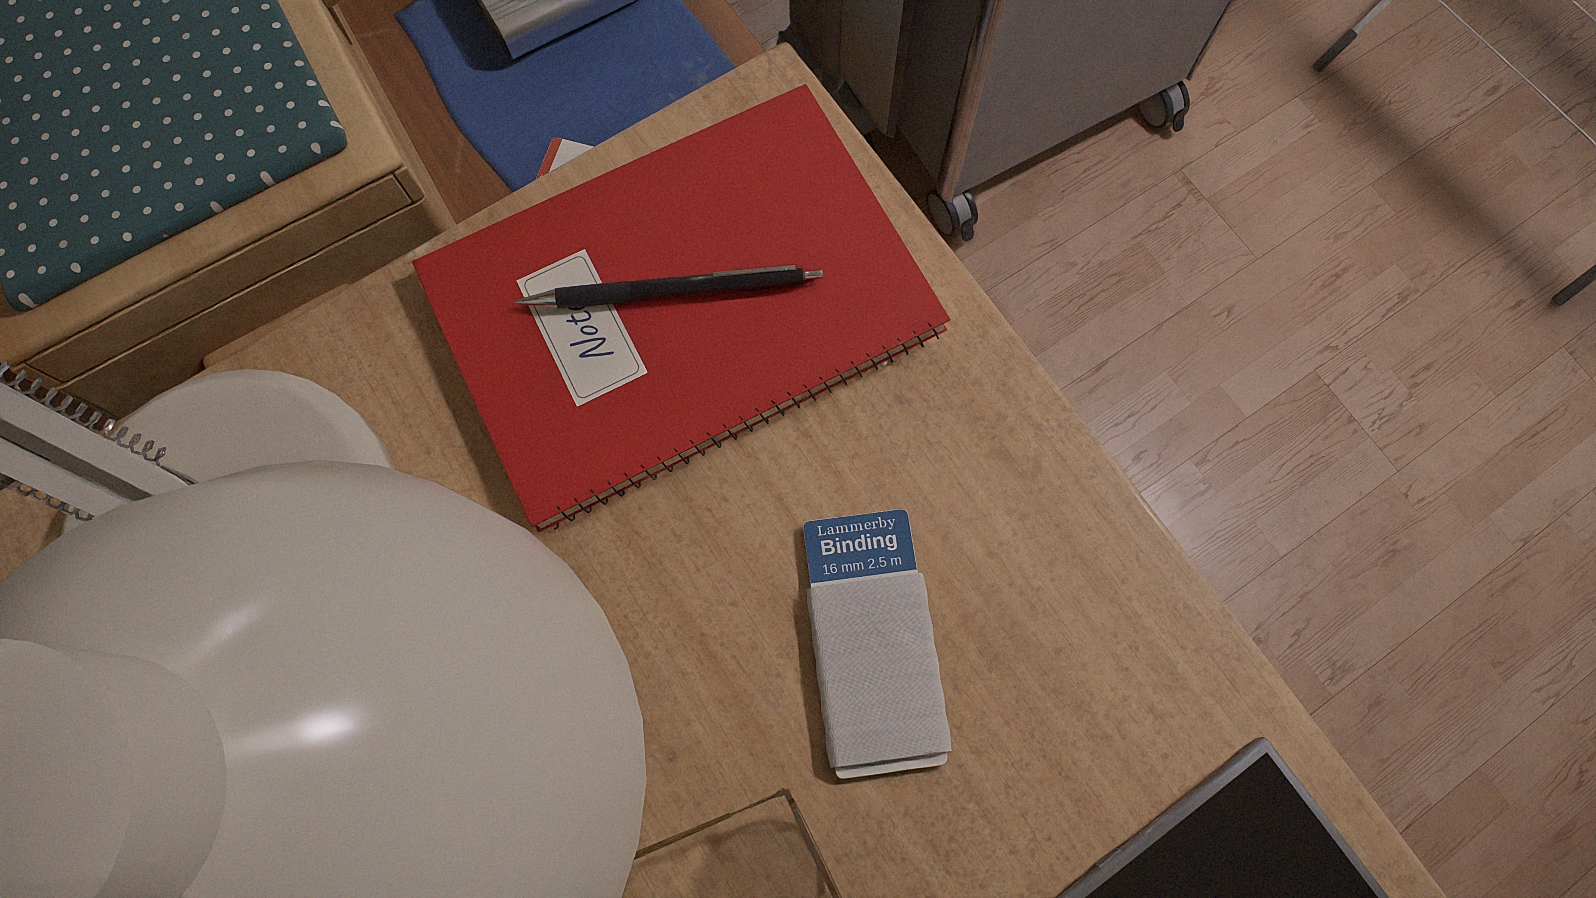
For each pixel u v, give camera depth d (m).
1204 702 0.430
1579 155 1.538
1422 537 1.368
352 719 0.159
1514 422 1.415
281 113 0.492
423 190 0.530
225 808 0.144
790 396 0.454
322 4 0.548
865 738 0.416
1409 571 1.355
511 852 0.172
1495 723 1.299
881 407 0.467
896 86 1.120
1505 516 1.377
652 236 0.476
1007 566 0.446
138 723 0.130
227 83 0.497
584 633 0.209
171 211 0.478
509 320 0.464
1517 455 1.401
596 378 0.456
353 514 0.182
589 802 0.193
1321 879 0.402
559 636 0.200
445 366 0.471
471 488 0.455
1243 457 1.398
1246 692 0.432
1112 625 0.439
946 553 0.448
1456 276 1.478
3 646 0.128
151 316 0.497
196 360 0.546
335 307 0.479
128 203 0.478
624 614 0.440
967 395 0.468
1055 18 1.114
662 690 0.431
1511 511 1.379
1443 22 1.605
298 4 0.525
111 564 0.168
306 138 0.488
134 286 0.479
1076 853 0.413
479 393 0.454
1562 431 1.412
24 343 0.471
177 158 0.485
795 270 0.461
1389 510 1.378
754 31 1.589
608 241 0.475
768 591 0.443
